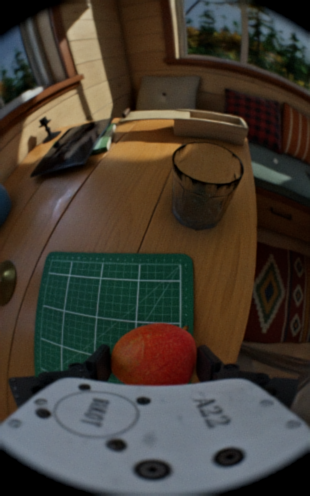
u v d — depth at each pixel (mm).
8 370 130
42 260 216
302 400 113
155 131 349
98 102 643
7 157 339
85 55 346
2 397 91
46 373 58
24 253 225
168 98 756
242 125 284
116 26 284
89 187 273
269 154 721
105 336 163
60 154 315
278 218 826
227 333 157
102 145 316
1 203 241
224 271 189
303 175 649
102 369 89
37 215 260
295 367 223
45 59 233
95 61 425
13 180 348
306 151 616
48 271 204
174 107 779
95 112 670
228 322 162
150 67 656
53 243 228
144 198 249
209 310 171
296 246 935
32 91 315
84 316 174
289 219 741
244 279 182
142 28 332
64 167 287
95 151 317
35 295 191
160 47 486
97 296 185
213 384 52
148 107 822
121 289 187
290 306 761
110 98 710
